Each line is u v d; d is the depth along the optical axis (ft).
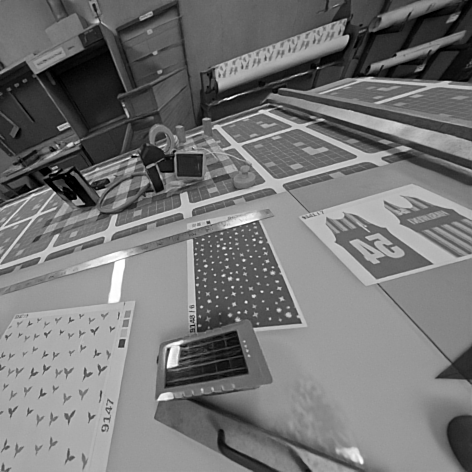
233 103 7.188
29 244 2.028
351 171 1.283
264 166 1.651
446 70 6.887
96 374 0.868
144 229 1.530
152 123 3.230
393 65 6.001
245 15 5.185
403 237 0.865
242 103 7.225
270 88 6.882
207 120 2.425
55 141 7.441
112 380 0.830
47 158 6.530
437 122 1.121
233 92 6.861
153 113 3.039
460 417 0.477
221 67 5.428
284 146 1.800
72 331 1.072
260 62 5.405
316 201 1.188
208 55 5.861
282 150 1.757
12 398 0.906
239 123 2.649
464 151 0.943
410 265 0.776
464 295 0.654
